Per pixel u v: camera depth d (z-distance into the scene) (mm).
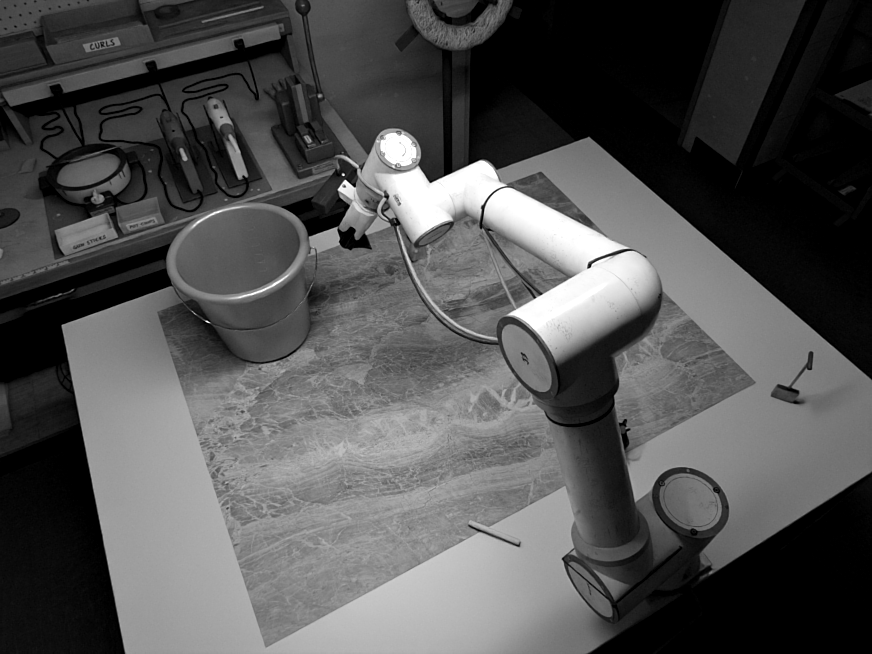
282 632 1073
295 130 1727
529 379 784
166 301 1550
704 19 4033
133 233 1538
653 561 928
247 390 1382
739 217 2862
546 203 1753
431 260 1622
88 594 1877
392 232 1690
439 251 1642
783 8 2437
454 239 1669
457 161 2892
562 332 721
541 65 3714
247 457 1280
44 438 2016
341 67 2296
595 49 3820
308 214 1785
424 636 1066
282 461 1273
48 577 1910
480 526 1171
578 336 726
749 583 1865
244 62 2041
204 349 1454
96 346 1466
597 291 754
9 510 2045
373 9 2199
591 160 1872
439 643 1059
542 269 1595
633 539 894
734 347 1434
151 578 1134
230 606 1102
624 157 3152
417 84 2499
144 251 1551
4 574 1918
